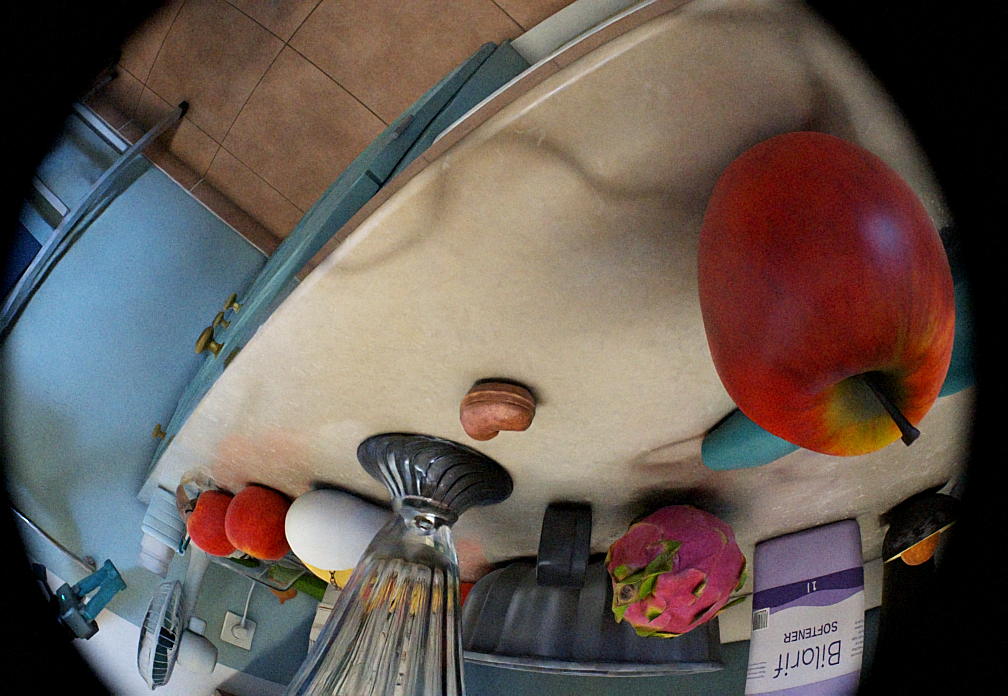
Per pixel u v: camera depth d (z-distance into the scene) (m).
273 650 0.878
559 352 0.151
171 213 1.016
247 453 0.288
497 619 0.303
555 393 0.169
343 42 0.777
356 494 0.300
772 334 0.059
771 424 0.073
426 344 0.159
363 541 0.274
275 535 0.316
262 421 0.238
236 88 0.869
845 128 0.066
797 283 0.052
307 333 0.166
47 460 0.596
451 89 0.481
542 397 0.172
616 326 0.137
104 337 0.798
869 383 0.058
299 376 0.192
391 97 0.896
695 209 0.099
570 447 0.198
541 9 0.678
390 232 0.123
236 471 0.331
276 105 0.919
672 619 0.177
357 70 0.839
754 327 0.062
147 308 0.914
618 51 0.073
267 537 0.310
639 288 0.123
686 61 0.070
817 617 0.199
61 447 0.639
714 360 0.082
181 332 0.982
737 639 0.392
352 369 0.180
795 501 0.214
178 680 0.648
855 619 0.179
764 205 0.057
